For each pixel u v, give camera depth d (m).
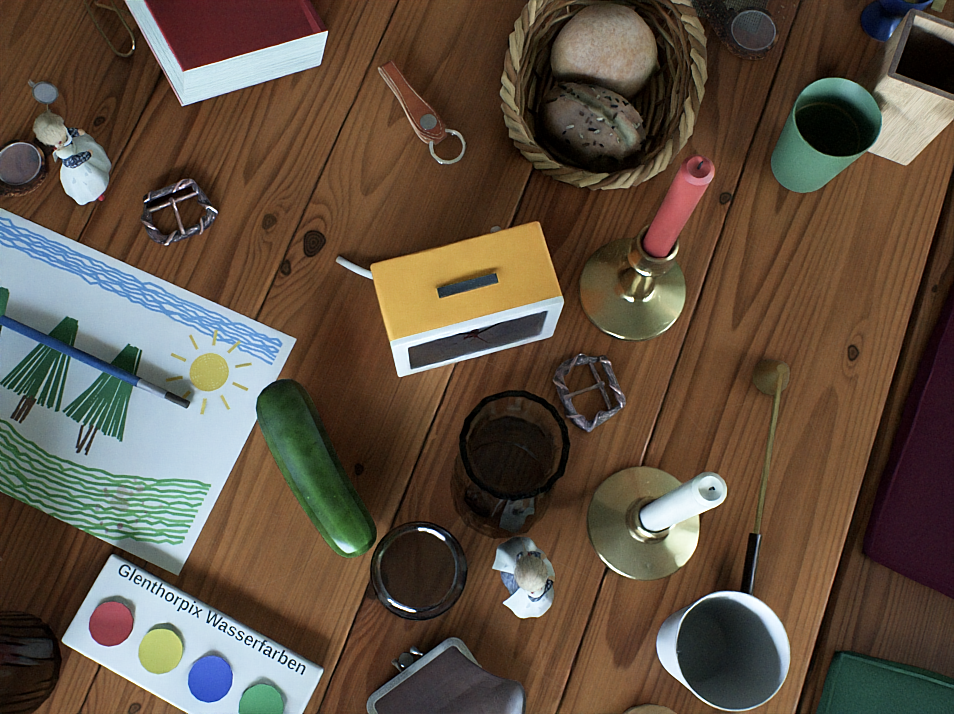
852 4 0.911
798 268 0.851
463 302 0.744
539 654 0.778
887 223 0.861
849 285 0.848
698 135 0.881
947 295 1.149
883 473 1.091
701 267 0.852
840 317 0.841
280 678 0.762
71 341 0.837
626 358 0.833
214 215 0.862
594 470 0.811
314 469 0.768
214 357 0.834
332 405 0.824
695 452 0.815
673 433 0.818
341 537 0.759
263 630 0.782
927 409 1.094
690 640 0.777
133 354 0.835
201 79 0.827
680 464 0.812
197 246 0.857
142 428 0.820
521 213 0.864
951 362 1.105
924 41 0.812
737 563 0.794
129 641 0.769
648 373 0.830
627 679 0.773
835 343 0.836
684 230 0.860
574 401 0.825
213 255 0.856
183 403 0.817
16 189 0.868
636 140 0.825
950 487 1.073
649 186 0.869
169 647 0.767
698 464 0.812
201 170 0.874
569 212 0.864
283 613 0.785
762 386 0.820
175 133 0.882
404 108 0.880
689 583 0.790
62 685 0.773
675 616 0.724
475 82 0.893
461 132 0.882
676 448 0.815
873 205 0.865
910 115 0.808
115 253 0.856
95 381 0.829
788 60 0.898
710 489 0.589
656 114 0.879
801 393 0.826
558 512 0.803
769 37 0.903
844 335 0.837
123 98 0.891
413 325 0.740
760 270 0.851
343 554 0.766
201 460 0.814
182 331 0.839
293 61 0.872
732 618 0.745
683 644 0.776
